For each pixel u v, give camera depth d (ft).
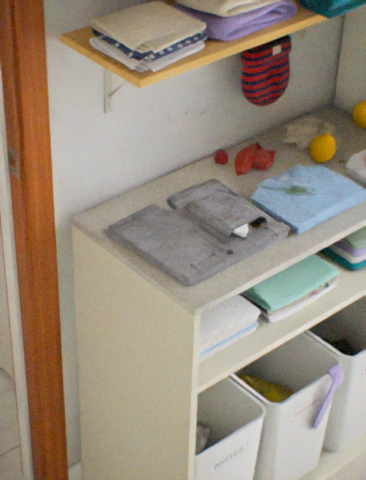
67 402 8.951
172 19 6.840
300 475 9.505
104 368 8.374
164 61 6.675
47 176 7.514
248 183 8.295
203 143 8.569
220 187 8.103
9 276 8.062
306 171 8.258
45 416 8.781
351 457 9.791
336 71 9.326
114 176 8.048
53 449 9.055
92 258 7.857
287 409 8.682
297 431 9.013
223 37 6.966
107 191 8.073
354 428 9.792
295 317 8.308
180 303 7.102
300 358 9.397
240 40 7.050
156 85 7.896
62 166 7.635
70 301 8.377
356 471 9.723
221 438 9.148
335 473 9.696
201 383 7.667
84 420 9.029
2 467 9.646
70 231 8.005
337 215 7.961
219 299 7.128
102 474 9.155
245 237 7.533
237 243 7.507
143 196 8.104
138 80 6.554
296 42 8.766
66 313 8.411
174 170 8.483
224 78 8.372
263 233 7.588
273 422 8.689
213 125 8.548
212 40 7.039
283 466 9.172
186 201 7.932
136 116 7.906
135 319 7.698
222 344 7.913
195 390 7.489
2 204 7.689
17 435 9.975
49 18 6.938
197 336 7.192
